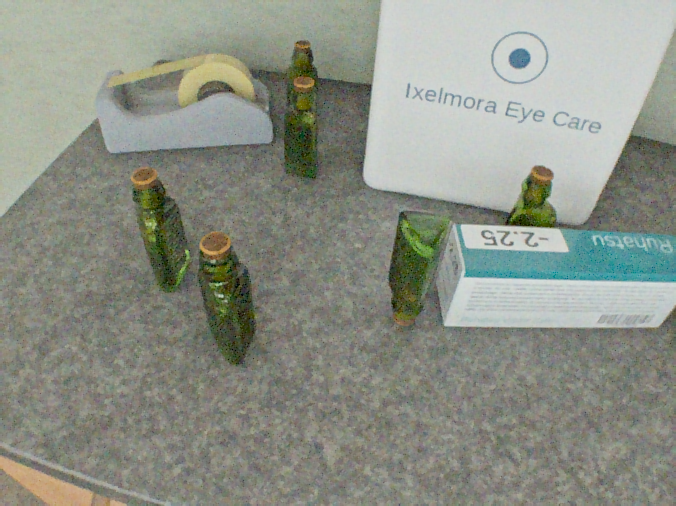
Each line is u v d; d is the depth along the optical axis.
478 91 0.323
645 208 0.408
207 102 0.402
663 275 0.277
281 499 0.233
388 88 0.336
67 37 0.561
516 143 0.344
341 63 0.523
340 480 0.241
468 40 0.300
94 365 0.278
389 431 0.261
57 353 0.282
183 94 0.413
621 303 0.296
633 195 0.420
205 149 0.432
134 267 0.333
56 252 0.339
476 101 0.328
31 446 0.240
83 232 0.354
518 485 0.241
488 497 0.237
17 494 1.003
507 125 0.336
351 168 0.422
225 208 0.379
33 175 0.755
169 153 0.426
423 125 0.352
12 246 0.340
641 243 0.296
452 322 0.308
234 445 0.251
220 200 0.385
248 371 0.283
